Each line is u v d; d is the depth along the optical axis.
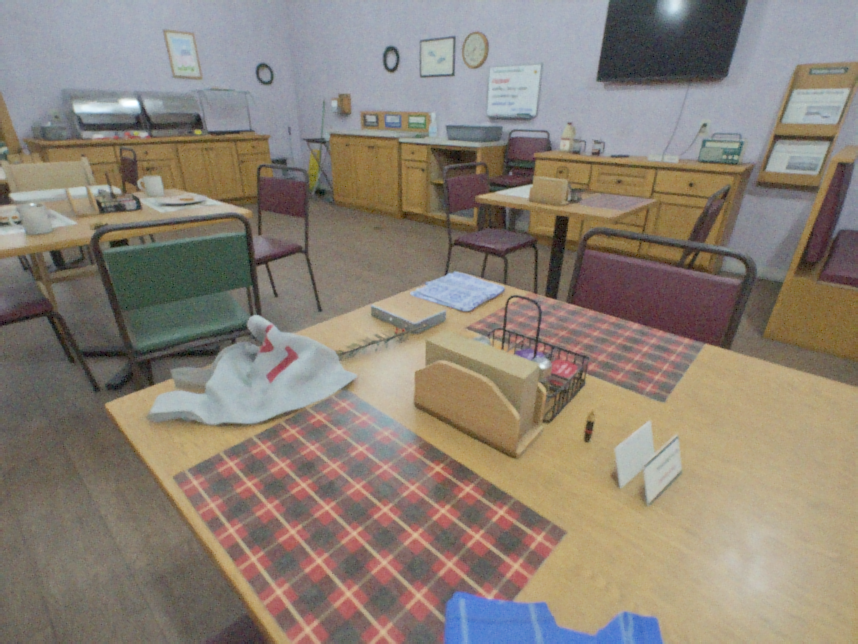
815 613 0.429
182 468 0.593
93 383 2.038
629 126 3.805
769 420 0.694
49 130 4.407
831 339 2.384
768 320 2.803
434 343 0.660
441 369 0.642
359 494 0.553
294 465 0.597
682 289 1.179
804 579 0.460
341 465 0.598
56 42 4.702
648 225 3.545
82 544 1.341
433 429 0.668
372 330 0.965
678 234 3.423
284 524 0.513
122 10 5.009
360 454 0.617
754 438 0.656
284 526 0.510
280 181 2.635
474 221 4.565
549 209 2.188
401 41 5.121
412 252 4.079
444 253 4.058
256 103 6.362
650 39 3.422
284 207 2.661
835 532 0.511
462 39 4.599
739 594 0.445
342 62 5.861
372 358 0.856
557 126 4.217
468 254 4.035
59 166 2.611
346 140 5.456
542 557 0.477
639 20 3.432
